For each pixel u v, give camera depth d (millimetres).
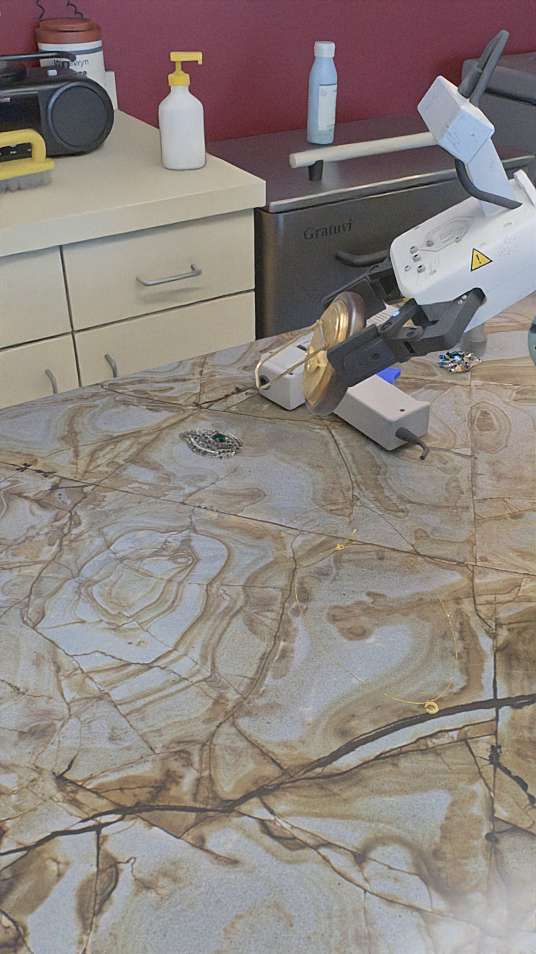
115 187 1320
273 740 556
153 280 1314
